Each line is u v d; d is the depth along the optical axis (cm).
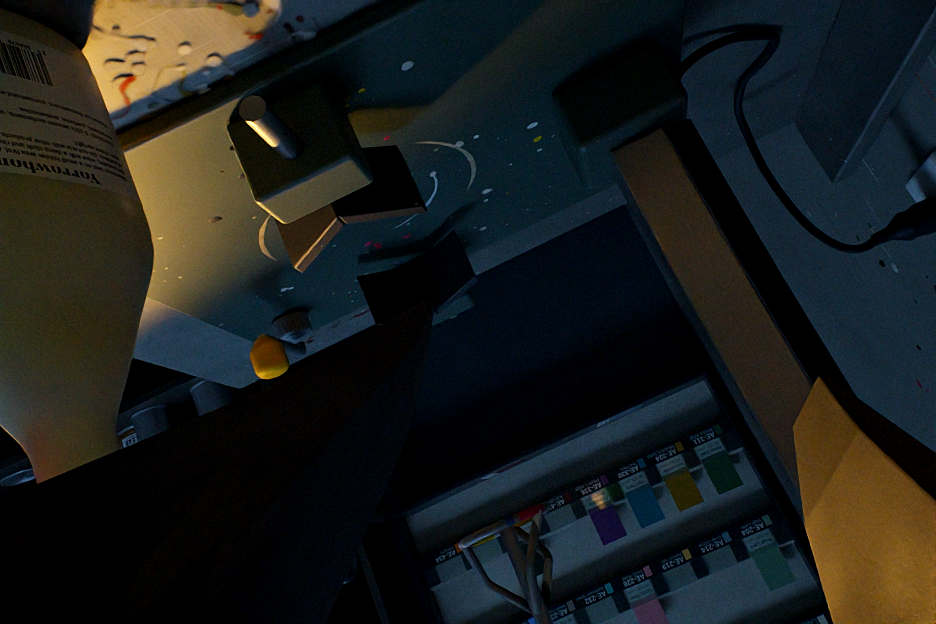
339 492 9.1
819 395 11.9
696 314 56.2
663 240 57.6
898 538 9.7
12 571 5.9
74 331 32.5
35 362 31.2
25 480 220.8
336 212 50.5
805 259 114.7
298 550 8.2
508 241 86.5
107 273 34.6
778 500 223.7
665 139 59.3
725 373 56.2
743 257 57.8
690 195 58.0
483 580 56.3
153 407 211.3
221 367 85.6
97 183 35.9
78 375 31.9
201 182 52.5
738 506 224.0
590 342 242.4
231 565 6.6
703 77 70.9
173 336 74.3
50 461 31.1
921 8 59.7
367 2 45.9
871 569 10.2
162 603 5.8
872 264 94.2
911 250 83.8
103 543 6.3
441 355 249.8
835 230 99.7
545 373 242.7
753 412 54.0
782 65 75.4
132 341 34.9
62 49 38.8
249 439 7.9
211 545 6.4
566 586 227.1
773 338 54.7
